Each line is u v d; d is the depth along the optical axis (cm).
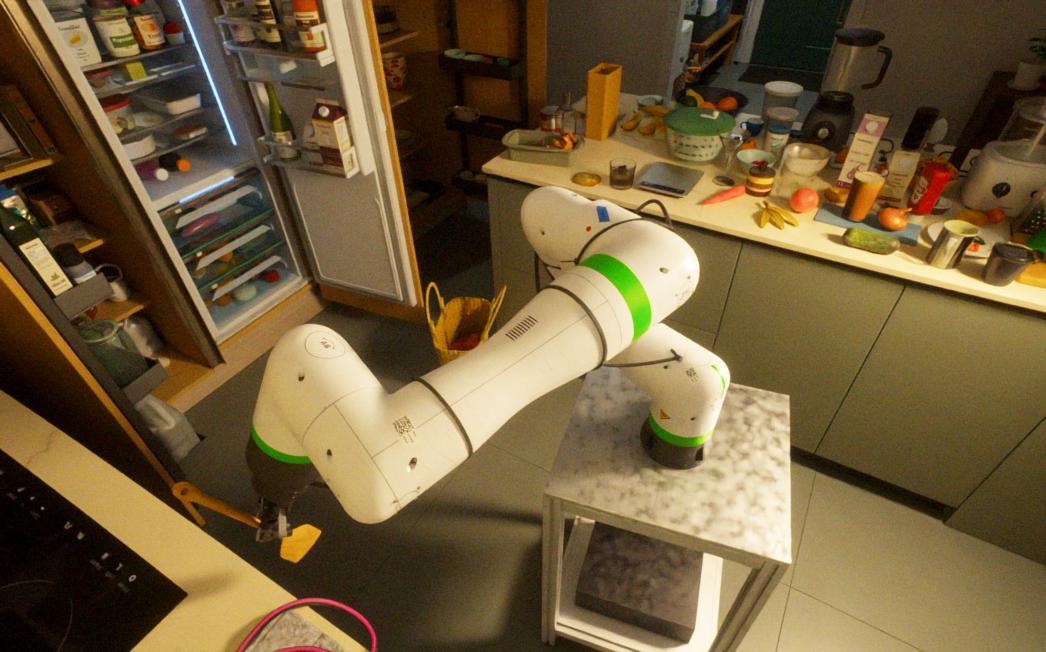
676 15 366.8
